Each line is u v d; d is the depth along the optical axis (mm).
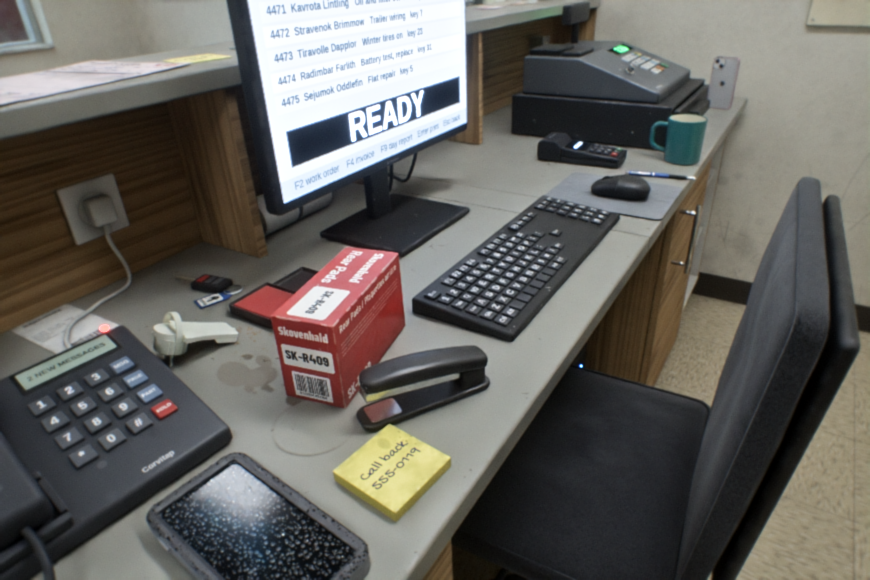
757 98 1851
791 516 1341
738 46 1816
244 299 791
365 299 615
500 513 830
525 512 828
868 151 1751
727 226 2077
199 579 427
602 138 1426
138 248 909
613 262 872
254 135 744
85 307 818
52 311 809
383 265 660
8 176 732
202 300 814
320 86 795
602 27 2010
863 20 1610
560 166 1294
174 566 448
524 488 862
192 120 874
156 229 928
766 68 1802
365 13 836
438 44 1011
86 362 585
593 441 952
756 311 706
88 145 807
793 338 484
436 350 599
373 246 938
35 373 564
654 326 1395
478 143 1480
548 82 1457
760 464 551
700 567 646
